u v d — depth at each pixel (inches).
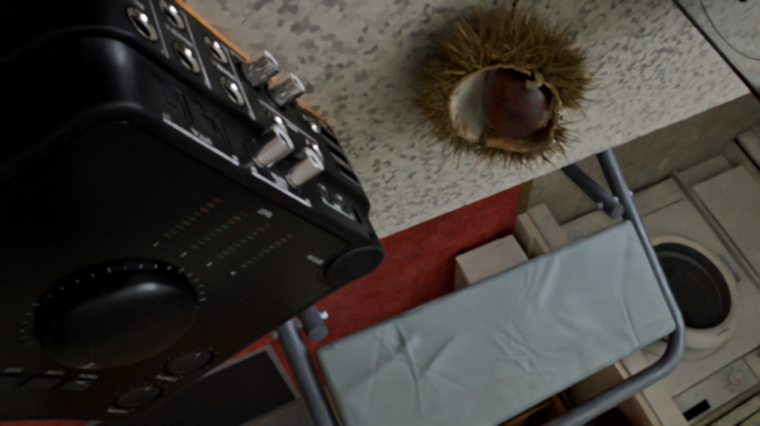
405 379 26.37
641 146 87.71
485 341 27.98
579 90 9.16
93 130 4.77
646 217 96.73
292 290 8.35
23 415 7.48
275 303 8.40
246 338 8.77
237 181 6.16
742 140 101.50
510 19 9.11
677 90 14.45
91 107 4.63
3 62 4.77
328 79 8.82
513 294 28.87
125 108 4.79
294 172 6.90
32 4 4.84
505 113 9.26
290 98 7.75
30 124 4.64
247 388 83.59
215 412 84.19
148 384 8.40
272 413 94.75
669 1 11.55
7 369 6.61
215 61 6.62
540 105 9.21
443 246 80.94
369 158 10.67
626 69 12.62
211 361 8.80
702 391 84.49
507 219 84.26
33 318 6.14
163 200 5.82
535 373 28.61
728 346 88.49
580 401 93.11
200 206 6.17
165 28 5.84
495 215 81.55
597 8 10.64
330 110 9.31
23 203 4.97
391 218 12.50
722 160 105.94
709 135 97.22
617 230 31.61
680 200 99.42
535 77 8.84
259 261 7.44
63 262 5.74
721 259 93.74
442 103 9.22
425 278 85.63
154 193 5.69
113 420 8.70
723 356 87.63
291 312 8.81
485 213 79.70
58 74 4.73
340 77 8.90
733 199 99.48
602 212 95.95
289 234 7.30
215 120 6.12
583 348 29.75
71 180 5.04
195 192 5.97
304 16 7.78
